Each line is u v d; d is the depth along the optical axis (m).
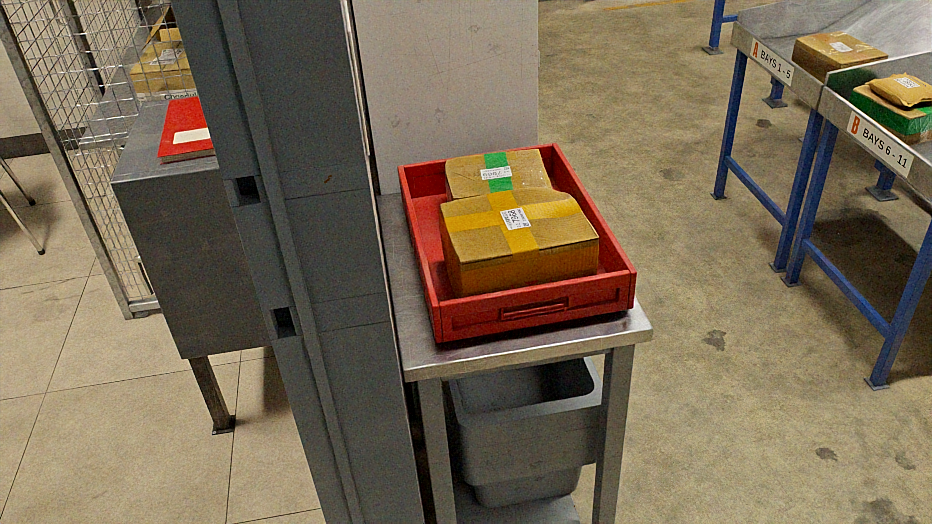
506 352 1.206
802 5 2.541
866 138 1.949
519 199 1.304
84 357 2.405
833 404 2.071
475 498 1.677
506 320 1.219
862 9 2.568
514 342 1.222
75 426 2.170
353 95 0.792
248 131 0.795
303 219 0.872
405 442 1.139
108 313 2.577
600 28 4.446
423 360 1.202
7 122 3.454
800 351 2.241
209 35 0.728
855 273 2.514
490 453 1.460
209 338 1.904
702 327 2.349
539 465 1.512
